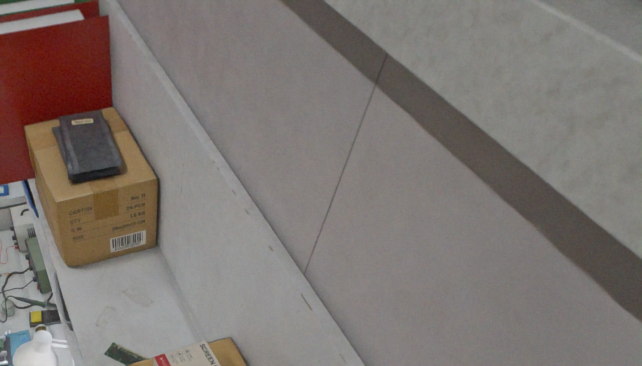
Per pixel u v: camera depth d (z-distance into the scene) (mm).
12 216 2135
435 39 298
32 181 1228
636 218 224
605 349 289
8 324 2006
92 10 1046
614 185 229
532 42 247
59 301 1377
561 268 301
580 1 237
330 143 479
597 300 286
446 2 285
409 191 400
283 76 525
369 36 346
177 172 858
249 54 578
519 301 332
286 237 600
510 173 317
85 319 984
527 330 332
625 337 277
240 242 684
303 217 554
